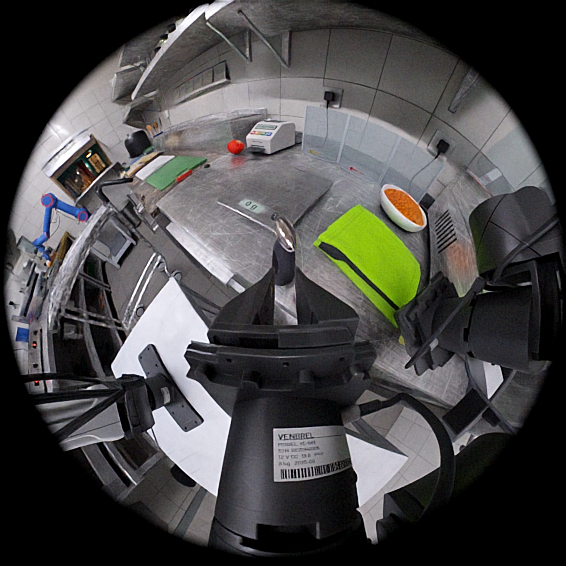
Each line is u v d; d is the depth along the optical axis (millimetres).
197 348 52
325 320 62
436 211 285
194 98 401
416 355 87
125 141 581
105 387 57
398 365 194
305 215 314
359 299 245
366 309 238
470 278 116
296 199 303
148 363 191
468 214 137
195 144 544
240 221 304
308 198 306
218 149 525
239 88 326
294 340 53
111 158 622
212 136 456
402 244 287
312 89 263
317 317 64
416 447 304
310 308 72
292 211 288
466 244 139
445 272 191
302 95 303
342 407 55
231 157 448
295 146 494
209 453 130
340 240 262
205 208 324
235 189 319
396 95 144
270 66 199
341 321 62
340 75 171
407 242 304
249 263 266
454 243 179
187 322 245
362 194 363
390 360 200
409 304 127
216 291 1148
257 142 406
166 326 237
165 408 156
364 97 211
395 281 238
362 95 208
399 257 259
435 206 295
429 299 111
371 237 274
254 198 303
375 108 228
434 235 274
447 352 84
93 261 1018
